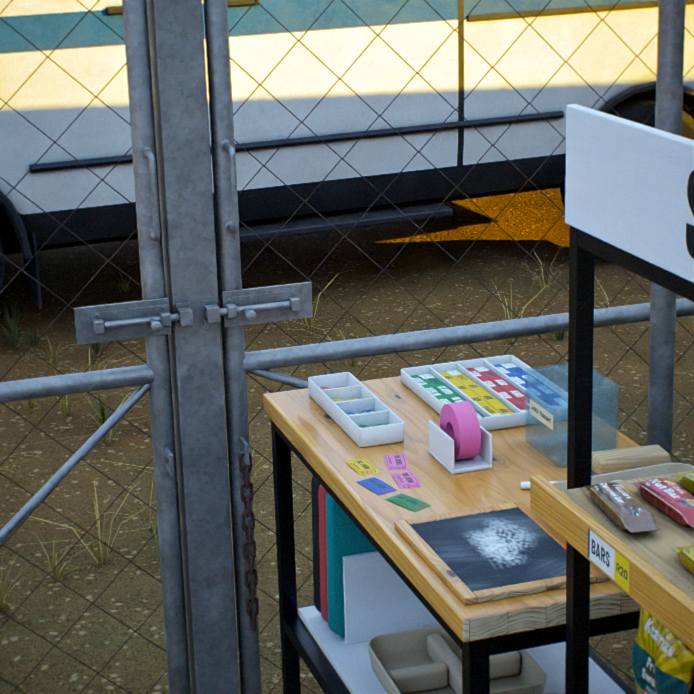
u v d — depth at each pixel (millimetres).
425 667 2409
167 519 2717
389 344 2760
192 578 2756
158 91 2521
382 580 2558
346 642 2568
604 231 1572
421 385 2582
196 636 2788
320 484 2542
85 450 2650
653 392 2696
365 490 2206
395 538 2051
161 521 2721
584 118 1585
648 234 1488
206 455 2704
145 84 2511
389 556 2067
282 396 2592
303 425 2460
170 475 2697
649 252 1490
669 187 1441
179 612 2769
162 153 2549
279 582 2692
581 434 1705
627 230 1526
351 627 2563
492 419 2408
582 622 1769
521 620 1858
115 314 2587
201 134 2556
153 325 2555
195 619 2778
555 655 2517
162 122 2532
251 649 2830
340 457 2327
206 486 2719
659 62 2544
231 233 2617
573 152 1617
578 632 1771
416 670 2402
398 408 2521
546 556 1970
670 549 1565
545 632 1879
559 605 1869
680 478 1710
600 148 1559
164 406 2661
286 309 2674
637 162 1492
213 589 2774
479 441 2256
